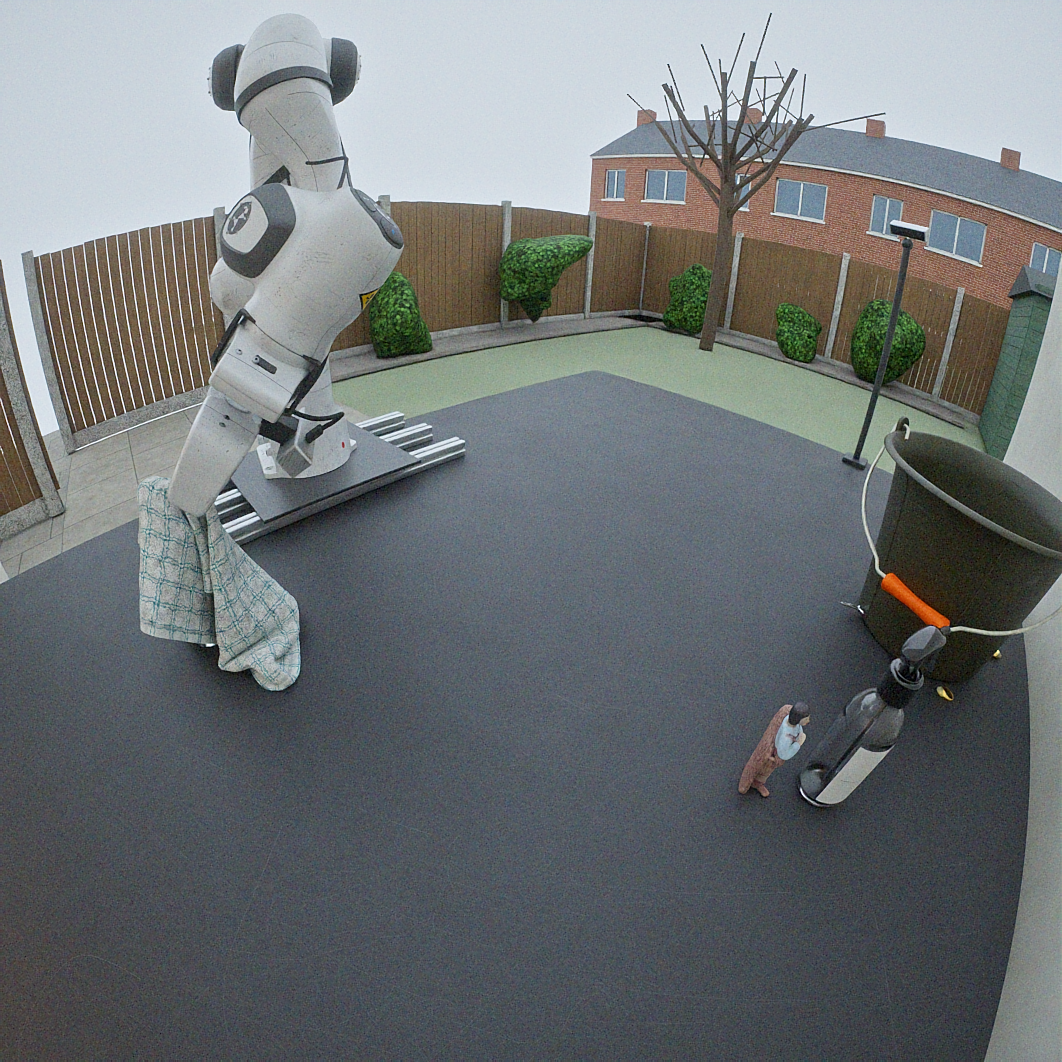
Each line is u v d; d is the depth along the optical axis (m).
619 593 0.618
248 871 0.290
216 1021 0.180
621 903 0.303
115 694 0.405
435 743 0.423
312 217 0.306
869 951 0.238
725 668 0.514
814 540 0.745
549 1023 0.222
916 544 0.455
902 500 0.478
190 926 0.236
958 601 0.416
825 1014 0.204
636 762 0.415
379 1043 0.198
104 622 0.492
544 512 0.776
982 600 0.394
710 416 1.231
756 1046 0.194
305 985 0.224
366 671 0.489
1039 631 0.597
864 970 0.226
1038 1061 0.111
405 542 0.691
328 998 0.219
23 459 1.941
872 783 0.375
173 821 0.308
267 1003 0.204
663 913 0.294
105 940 0.198
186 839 0.298
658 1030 0.215
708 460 0.985
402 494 0.806
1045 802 0.347
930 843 0.308
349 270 0.320
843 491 0.912
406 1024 0.213
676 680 0.499
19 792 0.269
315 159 0.406
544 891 0.311
